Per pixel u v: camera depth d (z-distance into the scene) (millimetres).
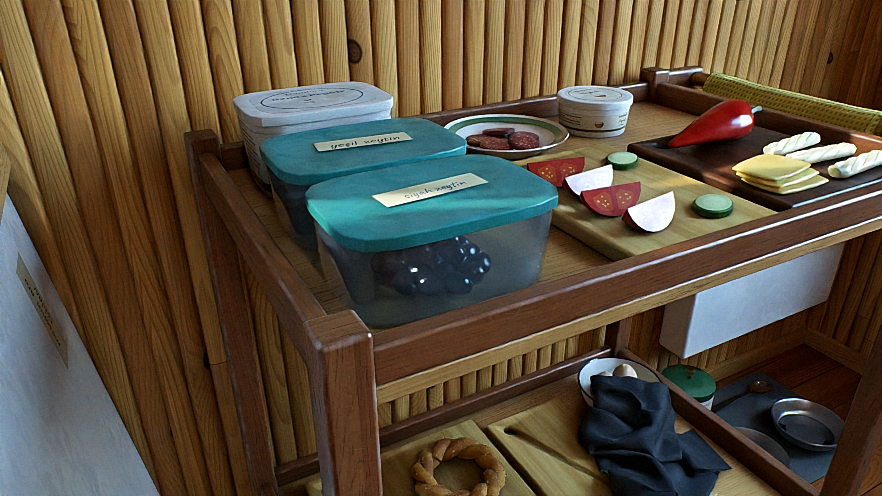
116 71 661
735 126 713
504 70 883
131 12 644
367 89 683
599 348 1176
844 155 674
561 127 777
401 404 1036
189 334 811
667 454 949
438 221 416
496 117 822
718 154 697
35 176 665
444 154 542
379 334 377
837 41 1201
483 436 994
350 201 448
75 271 716
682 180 628
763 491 913
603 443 937
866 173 641
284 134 600
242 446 919
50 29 616
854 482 811
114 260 731
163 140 710
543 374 1111
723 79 943
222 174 621
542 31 884
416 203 443
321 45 751
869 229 584
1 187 520
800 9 1117
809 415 1332
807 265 1287
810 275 1309
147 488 787
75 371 637
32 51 618
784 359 1535
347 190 466
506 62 877
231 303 766
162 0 652
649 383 1021
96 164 683
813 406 1330
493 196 453
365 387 361
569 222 550
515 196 453
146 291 763
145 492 764
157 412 833
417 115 804
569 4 886
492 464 903
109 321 758
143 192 722
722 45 1060
